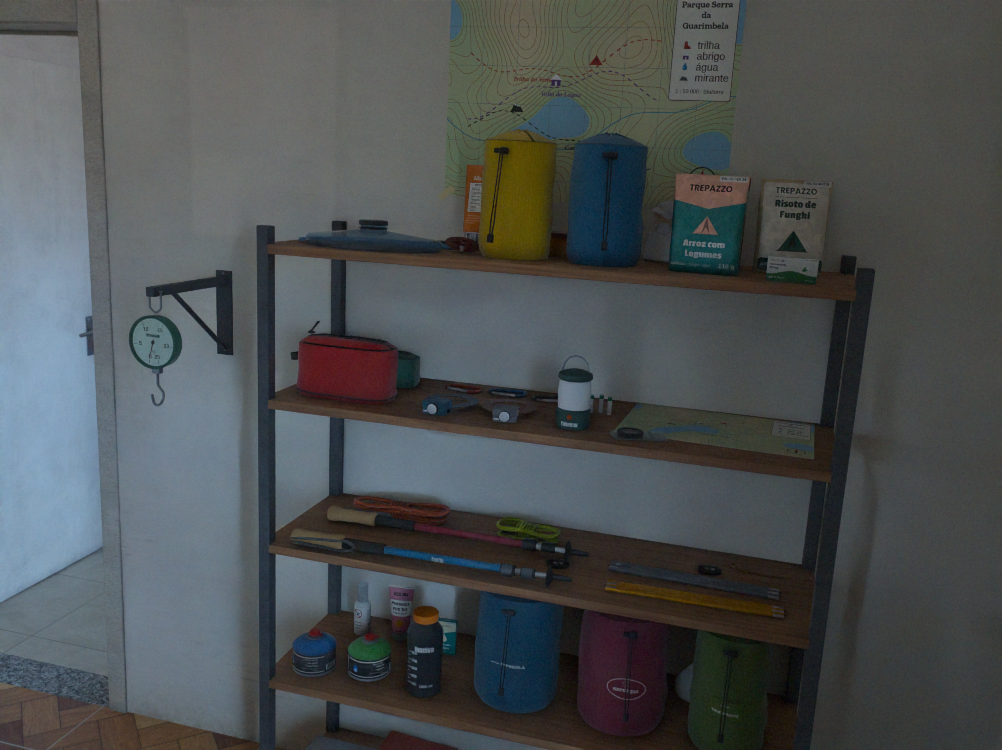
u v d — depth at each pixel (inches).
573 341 88.81
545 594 77.54
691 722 80.79
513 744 99.43
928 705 85.98
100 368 104.61
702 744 79.48
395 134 89.83
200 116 95.42
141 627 110.86
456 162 88.54
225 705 109.55
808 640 71.92
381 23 88.08
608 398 82.25
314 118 91.90
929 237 78.24
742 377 84.92
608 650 79.73
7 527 139.14
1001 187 76.01
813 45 77.90
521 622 82.03
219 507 104.29
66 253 145.07
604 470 90.46
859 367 66.89
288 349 97.84
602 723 81.28
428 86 87.97
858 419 82.75
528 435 75.19
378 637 89.26
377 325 94.36
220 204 96.76
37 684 119.02
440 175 89.35
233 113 94.30
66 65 150.73
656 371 87.08
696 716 79.85
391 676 89.18
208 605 107.41
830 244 80.55
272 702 88.51
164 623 109.75
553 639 83.65
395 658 92.52
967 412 80.08
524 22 84.17
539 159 74.61
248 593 105.47
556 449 91.46
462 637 97.44
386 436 96.55
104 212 100.43
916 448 81.84
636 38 81.69
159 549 107.84
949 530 82.41
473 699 86.00
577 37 83.11
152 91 96.42
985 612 82.91
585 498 91.60
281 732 107.98
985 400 79.49
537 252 76.47
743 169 81.38
